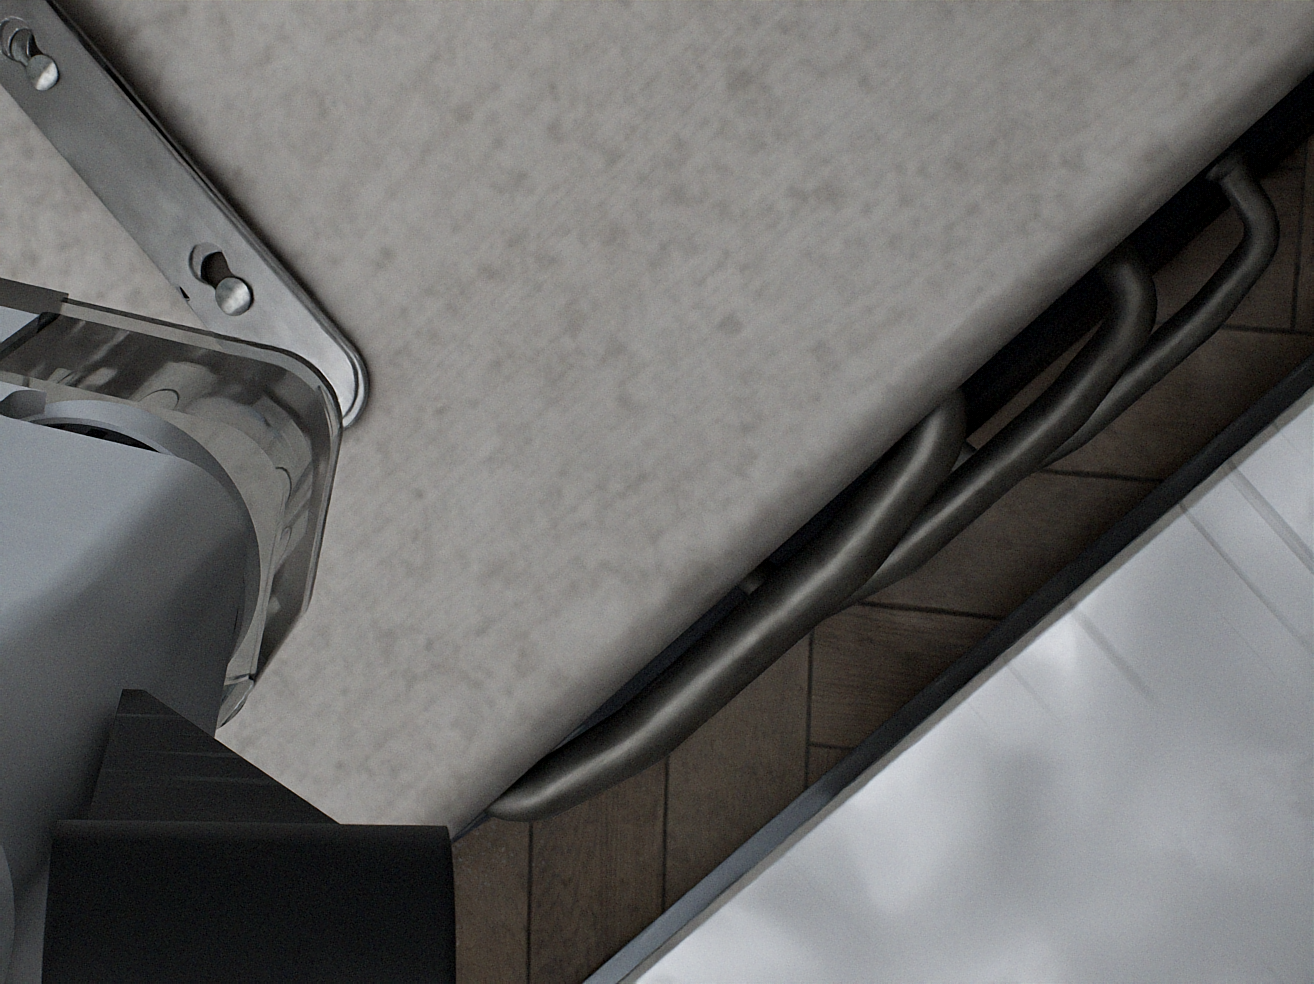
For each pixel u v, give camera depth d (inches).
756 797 52.14
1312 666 14.92
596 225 17.38
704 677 20.61
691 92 17.01
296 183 18.06
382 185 17.85
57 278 18.82
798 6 16.68
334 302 18.11
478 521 18.02
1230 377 47.68
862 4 16.54
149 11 18.23
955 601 50.10
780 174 16.90
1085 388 26.56
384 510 18.24
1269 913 15.24
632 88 17.14
